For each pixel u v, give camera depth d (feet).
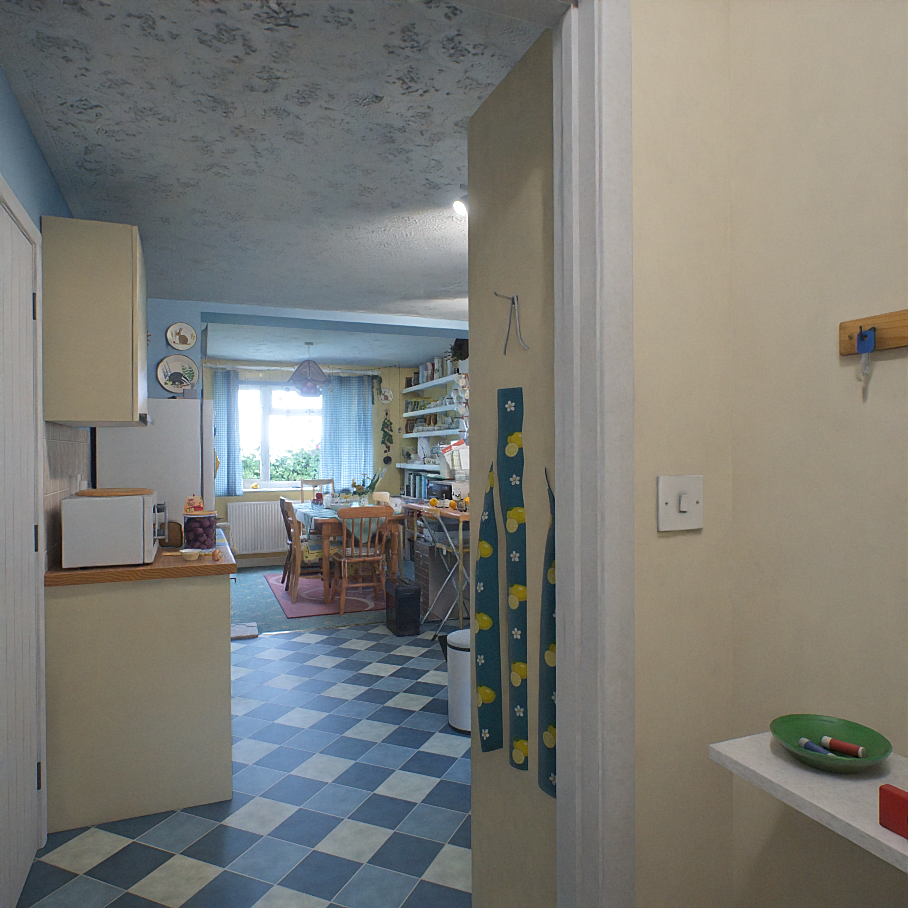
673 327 3.382
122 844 7.351
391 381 27.437
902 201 2.674
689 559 3.424
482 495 5.253
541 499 4.378
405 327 17.452
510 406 4.619
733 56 3.494
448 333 18.374
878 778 2.500
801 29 3.106
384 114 6.907
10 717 6.181
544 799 4.367
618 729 3.209
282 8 5.240
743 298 3.447
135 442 11.586
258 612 18.064
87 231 7.744
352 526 17.758
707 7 3.463
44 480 7.592
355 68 6.072
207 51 5.796
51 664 7.565
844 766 2.471
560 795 3.548
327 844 7.341
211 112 6.840
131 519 7.999
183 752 8.090
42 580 7.351
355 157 7.913
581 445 3.338
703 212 3.454
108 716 7.783
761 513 3.349
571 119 3.329
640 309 3.305
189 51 5.793
